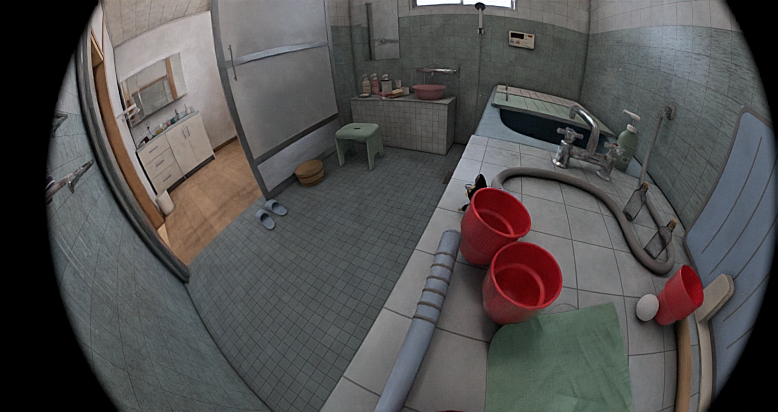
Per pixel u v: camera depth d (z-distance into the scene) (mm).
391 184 1534
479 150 573
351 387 158
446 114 1626
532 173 454
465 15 1296
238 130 1037
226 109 2530
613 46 642
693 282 92
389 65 1832
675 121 293
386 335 212
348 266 988
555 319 201
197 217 1261
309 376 544
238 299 766
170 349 205
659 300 137
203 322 597
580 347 160
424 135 1824
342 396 148
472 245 232
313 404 451
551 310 214
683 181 270
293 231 1175
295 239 1124
